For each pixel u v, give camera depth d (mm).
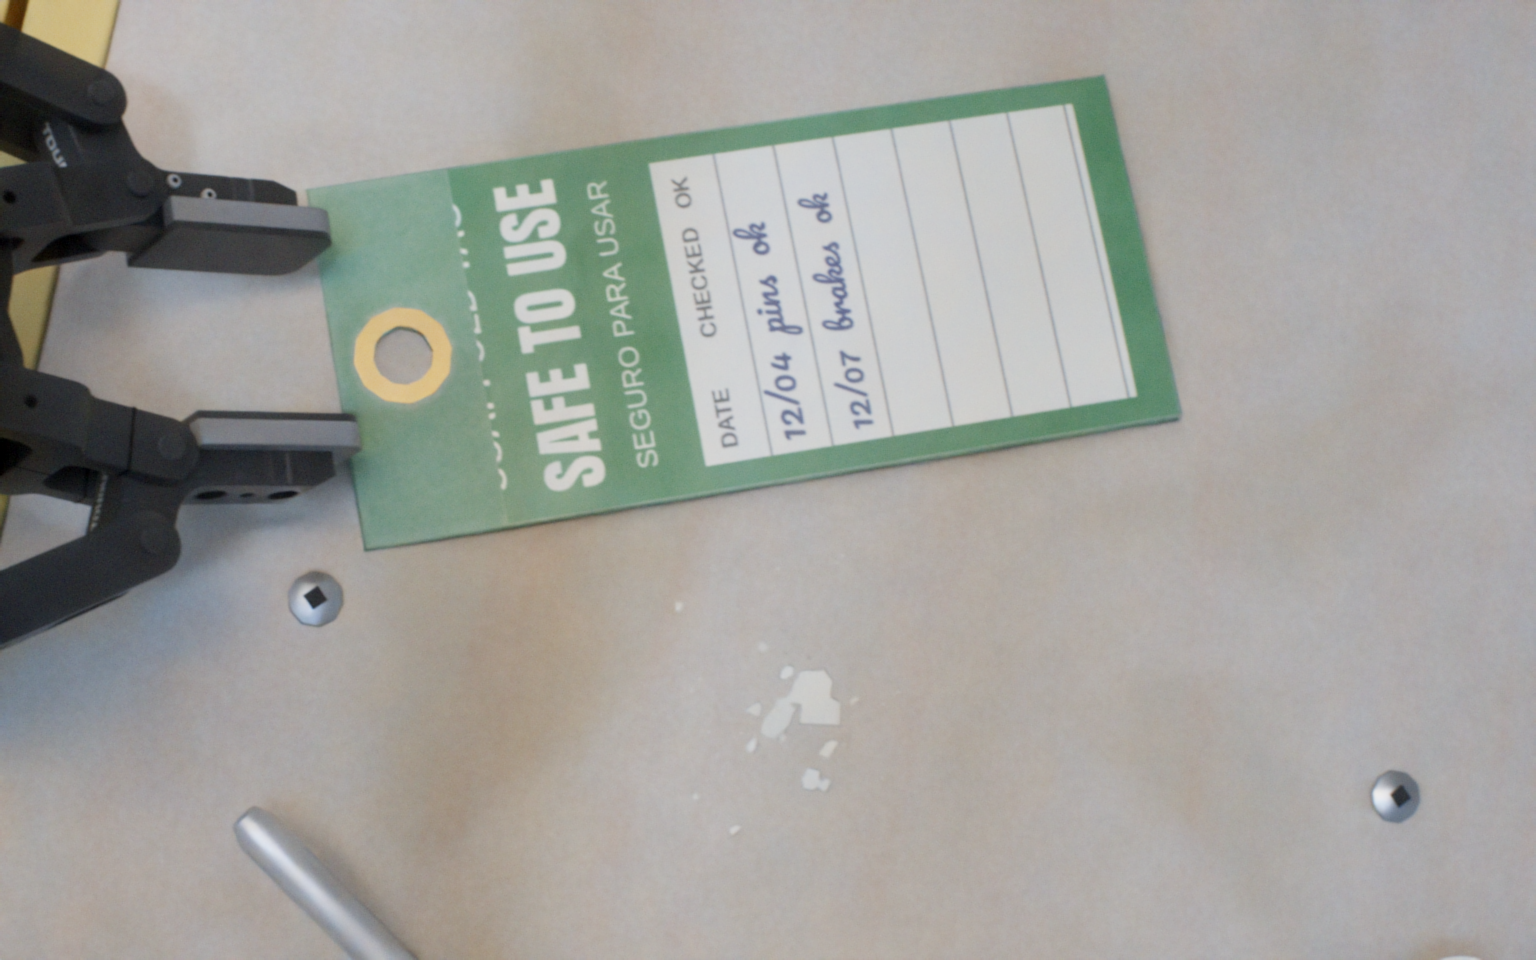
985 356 472
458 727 458
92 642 456
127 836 451
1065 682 465
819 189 476
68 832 450
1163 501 472
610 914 453
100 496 411
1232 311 480
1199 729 465
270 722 456
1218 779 464
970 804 460
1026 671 465
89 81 416
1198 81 487
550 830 455
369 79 478
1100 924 458
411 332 470
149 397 465
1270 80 488
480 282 469
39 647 456
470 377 466
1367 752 466
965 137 479
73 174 409
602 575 464
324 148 475
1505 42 493
